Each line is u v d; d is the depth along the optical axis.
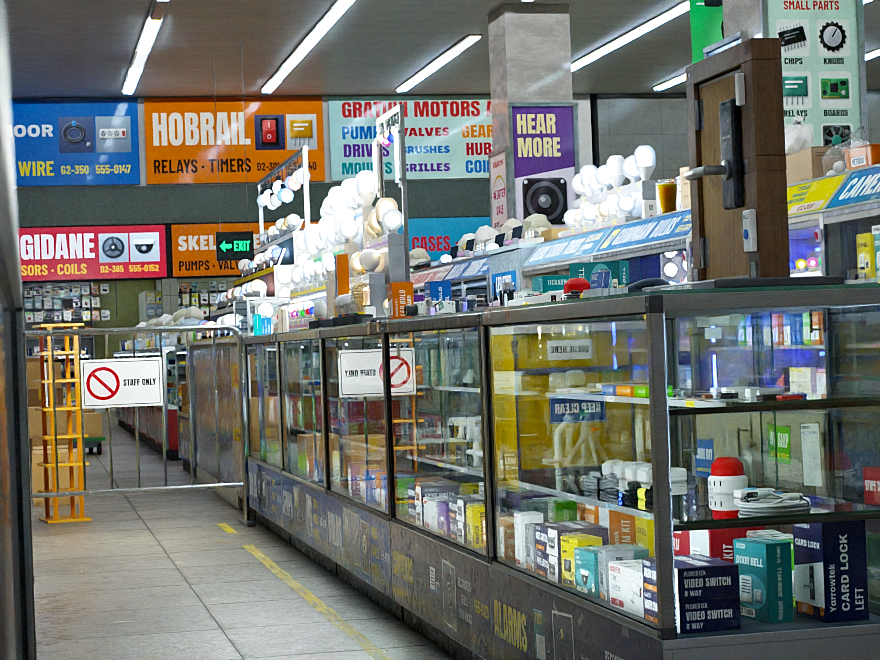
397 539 5.788
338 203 9.162
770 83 3.499
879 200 5.814
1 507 0.209
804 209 6.424
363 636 5.635
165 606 6.476
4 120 0.378
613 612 3.662
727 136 3.600
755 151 3.492
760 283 3.464
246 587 6.920
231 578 7.214
